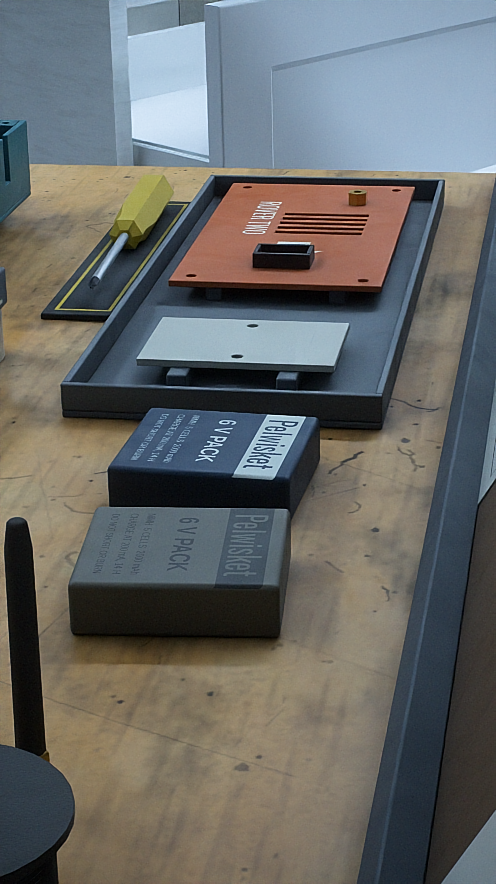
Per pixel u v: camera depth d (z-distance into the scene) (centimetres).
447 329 85.2
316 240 93.6
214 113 154.0
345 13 160.3
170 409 72.1
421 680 51.7
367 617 60.4
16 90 171.0
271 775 52.2
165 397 75.5
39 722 49.7
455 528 60.7
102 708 55.6
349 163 166.1
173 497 67.2
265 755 53.1
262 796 51.2
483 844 41.2
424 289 90.5
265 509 63.7
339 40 160.6
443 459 66.9
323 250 92.0
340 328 81.7
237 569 59.6
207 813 50.6
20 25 168.1
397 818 45.7
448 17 169.5
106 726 54.7
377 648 58.6
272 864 48.4
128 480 67.3
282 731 54.3
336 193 101.4
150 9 237.2
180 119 203.0
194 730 54.4
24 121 101.8
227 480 66.5
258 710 55.3
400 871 44.0
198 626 59.2
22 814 42.7
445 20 169.3
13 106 172.0
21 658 48.8
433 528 61.2
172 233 94.9
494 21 174.8
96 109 164.0
